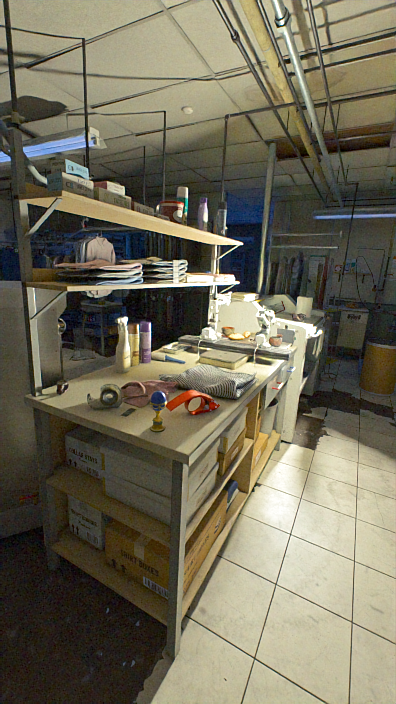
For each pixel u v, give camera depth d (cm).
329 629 129.0
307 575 151.8
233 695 107.4
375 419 323.9
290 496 205.1
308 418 319.0
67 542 144.7
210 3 161.7
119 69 215.8
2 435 142.9
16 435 145.8
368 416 330.2
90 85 237.6
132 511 118.7
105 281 118.5
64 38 190.1
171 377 146.1
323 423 310.1
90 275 116.3
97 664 114.3
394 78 213.8
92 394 130.6
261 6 134.3
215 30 178.9
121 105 265.7
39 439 129.8
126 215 128.6
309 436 284.0
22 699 103.8
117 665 114.3
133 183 518.8
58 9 167.1
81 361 464.3
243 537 171.5
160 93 245.8
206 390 134.0
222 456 139.0
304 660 118.2
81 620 128.1
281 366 193.5
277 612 134.5
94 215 133.1
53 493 138.4
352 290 565.5
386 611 137.2
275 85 226.5
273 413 237.4
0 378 137.0
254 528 177.9
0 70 228.5
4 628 123.5
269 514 188.8
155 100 254.4
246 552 162.4
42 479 134.6
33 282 114.2
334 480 223.5
